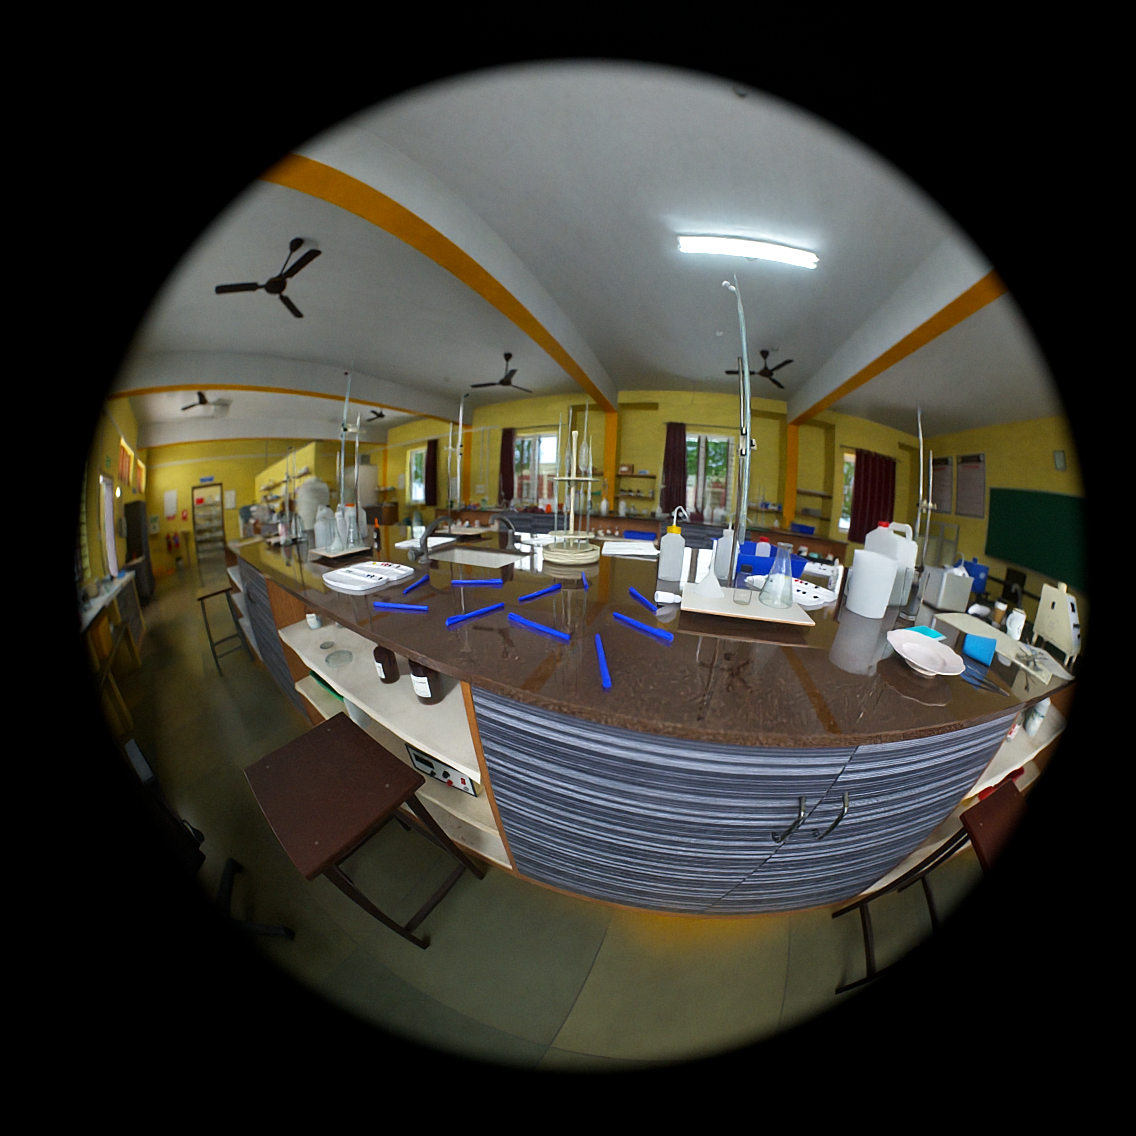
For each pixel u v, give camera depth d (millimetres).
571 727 361
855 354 1940
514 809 465
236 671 1126
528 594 725
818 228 720
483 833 708
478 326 2999
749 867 329
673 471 5604
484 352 3806
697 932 383
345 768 398
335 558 1003
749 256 1379
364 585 668
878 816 226
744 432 580
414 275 1713
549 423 6311
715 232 1216
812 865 284
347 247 970
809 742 249
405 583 751
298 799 275
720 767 305
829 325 1896
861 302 1268
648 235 1420
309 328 1869
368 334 2553
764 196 658
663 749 325
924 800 183
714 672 403
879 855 222
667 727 303
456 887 528
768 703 320
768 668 402
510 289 1824
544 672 402
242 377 1662
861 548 4636
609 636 521
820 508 5266
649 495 6315
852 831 247
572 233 1458
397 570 855
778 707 309
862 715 254
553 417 6251
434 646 443
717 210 963
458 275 1487
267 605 829
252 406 3079
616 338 3435
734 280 1785
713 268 1693
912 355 1486
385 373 3922
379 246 1138
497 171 694
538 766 403
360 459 8205
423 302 2225
